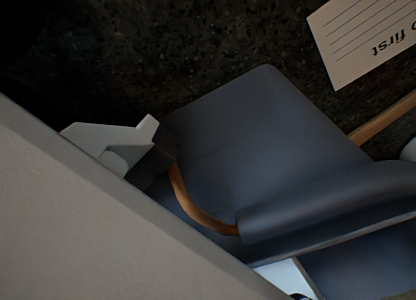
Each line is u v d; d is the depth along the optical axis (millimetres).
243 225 81
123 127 59
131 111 192
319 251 161
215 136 145
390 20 165
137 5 140
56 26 142
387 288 141
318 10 153
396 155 287
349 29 165
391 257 135
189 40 158
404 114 238
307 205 76
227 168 121
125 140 55
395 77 203
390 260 137
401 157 280
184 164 140
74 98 177
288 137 114
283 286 81
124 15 143
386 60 187
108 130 52
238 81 171
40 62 156
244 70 179
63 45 150
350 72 191
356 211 72
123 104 186
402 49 182
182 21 150
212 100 172
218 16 150
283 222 77
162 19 147
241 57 172
